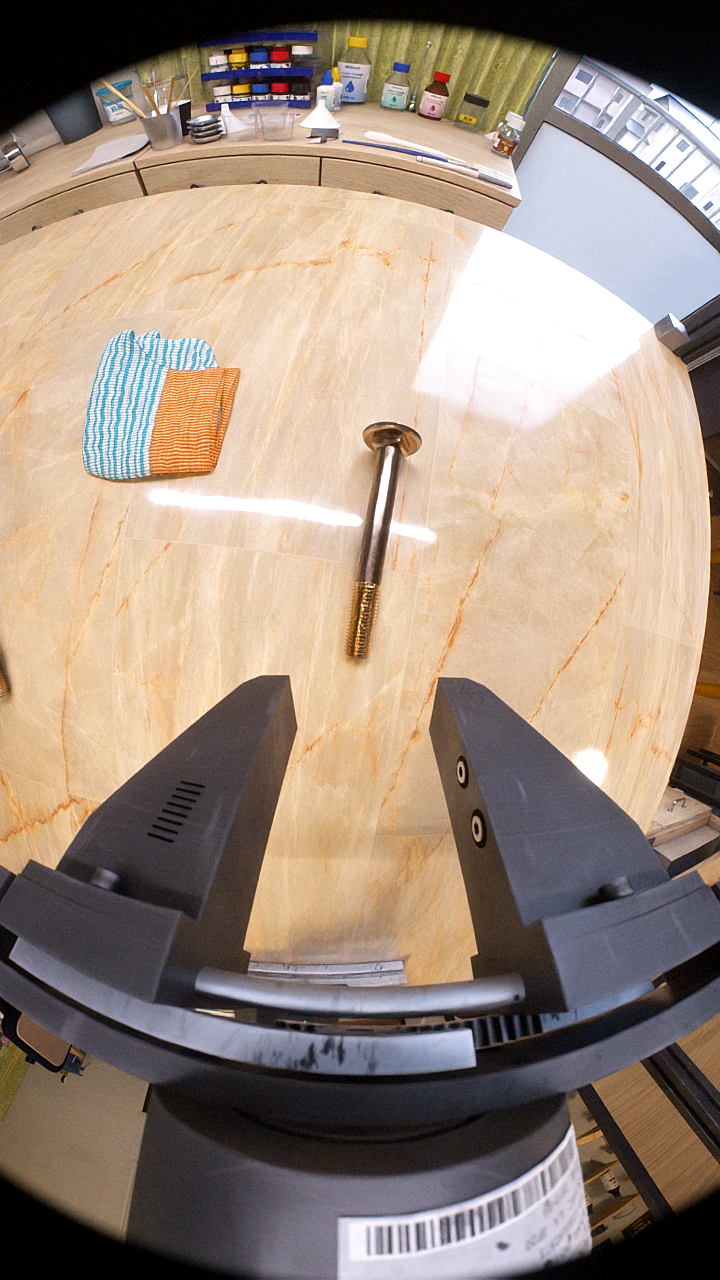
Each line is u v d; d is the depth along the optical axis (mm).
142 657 189
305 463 189
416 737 227
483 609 222
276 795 78
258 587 196
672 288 322
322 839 227
